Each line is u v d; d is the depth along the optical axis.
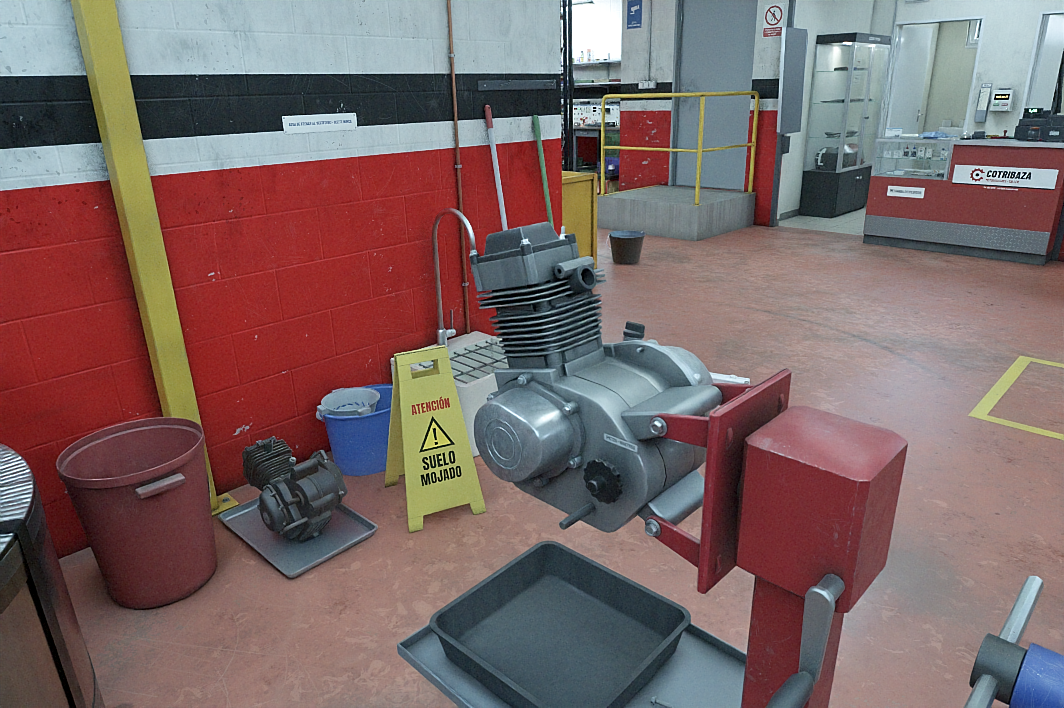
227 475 2.622
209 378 2.489
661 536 0.849
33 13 1.902
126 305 2.241
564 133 10.304
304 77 2.486
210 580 2.149
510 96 3.185
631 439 0.844
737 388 0.857
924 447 2.819
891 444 0.705
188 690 1.744
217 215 2.381
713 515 0.765
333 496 2.221
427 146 2.926
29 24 1.901
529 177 3.386
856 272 5.495
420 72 2.821
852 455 0.685
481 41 3.000
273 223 2.528
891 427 2.992
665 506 0.867
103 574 2.011
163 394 2.306
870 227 6.393
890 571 2.105
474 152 3.111
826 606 0.670
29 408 2.111
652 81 7.855
